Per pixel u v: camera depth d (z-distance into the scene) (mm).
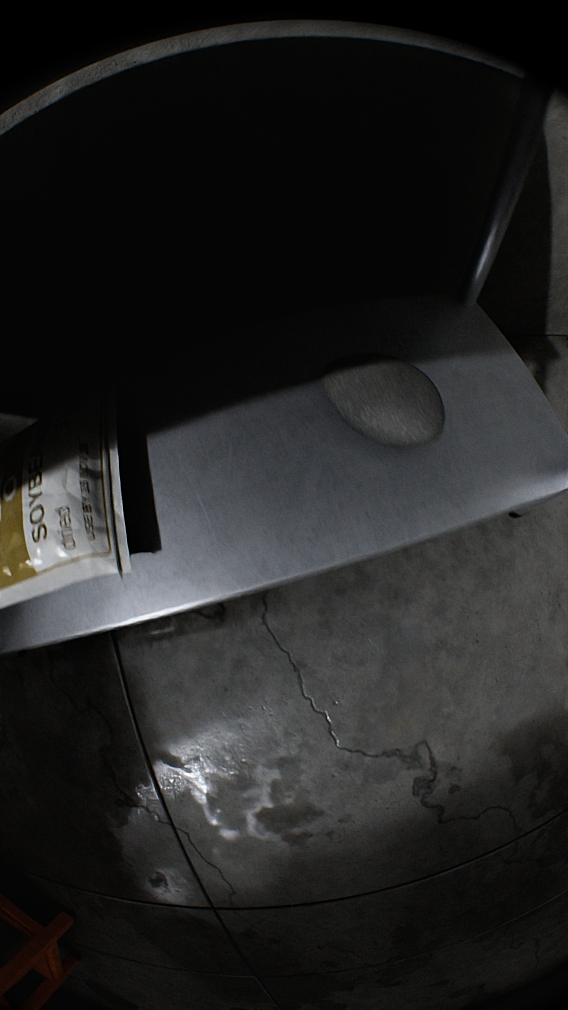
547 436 328
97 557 310
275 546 345
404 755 438
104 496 331
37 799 484
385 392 299
